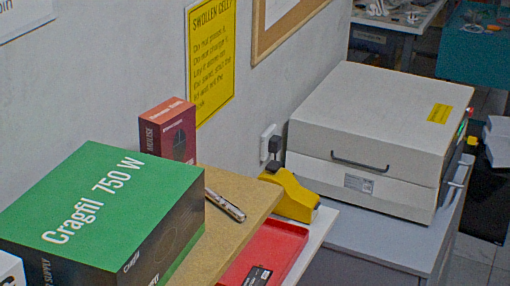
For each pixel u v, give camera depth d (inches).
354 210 74.07
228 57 57.50
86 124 41.78
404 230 71.33
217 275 37.79
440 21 190.23
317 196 64.30
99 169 38.10
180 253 37.78
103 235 33.18
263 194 44.16
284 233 62.67
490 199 124.90
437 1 145.72
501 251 125.47
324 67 83.55
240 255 59.85
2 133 35.31
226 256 38.85
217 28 54.34
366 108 74.75
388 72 83.03
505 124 127.70
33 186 36.51
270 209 43.40
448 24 135.88
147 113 41.72
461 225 130.21
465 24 136.39
